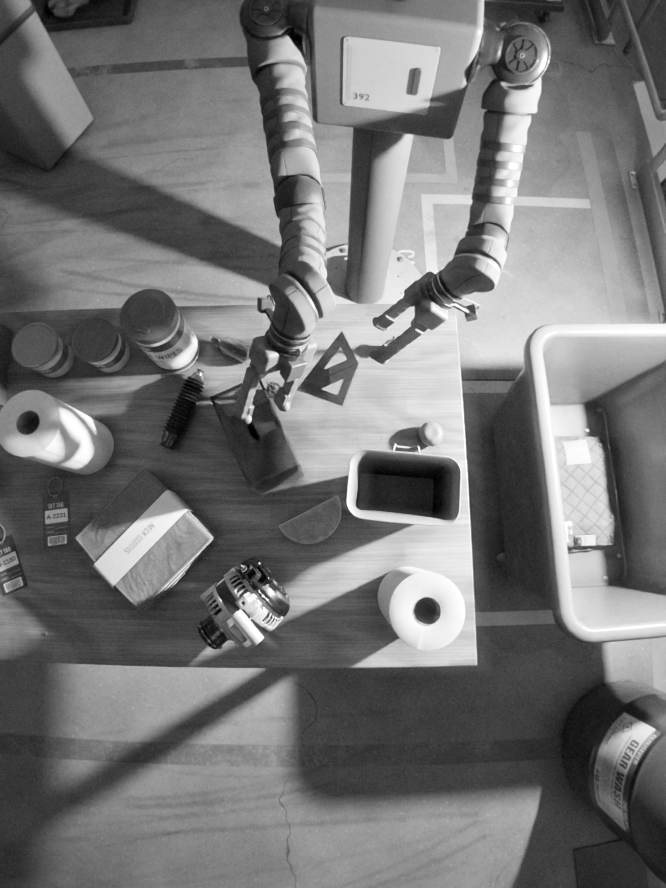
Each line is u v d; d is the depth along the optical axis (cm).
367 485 107.6
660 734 131.8
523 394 146.5
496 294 211.8
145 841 166.2
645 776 125.1
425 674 179.1
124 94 237.1
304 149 90.1
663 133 255.4
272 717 175.9
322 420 111.2
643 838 119.5
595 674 178.6
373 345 115.0
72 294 212.4
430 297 86.2
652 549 159.2
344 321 116.3
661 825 112.7
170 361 106.3
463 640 101.1
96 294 212.3
